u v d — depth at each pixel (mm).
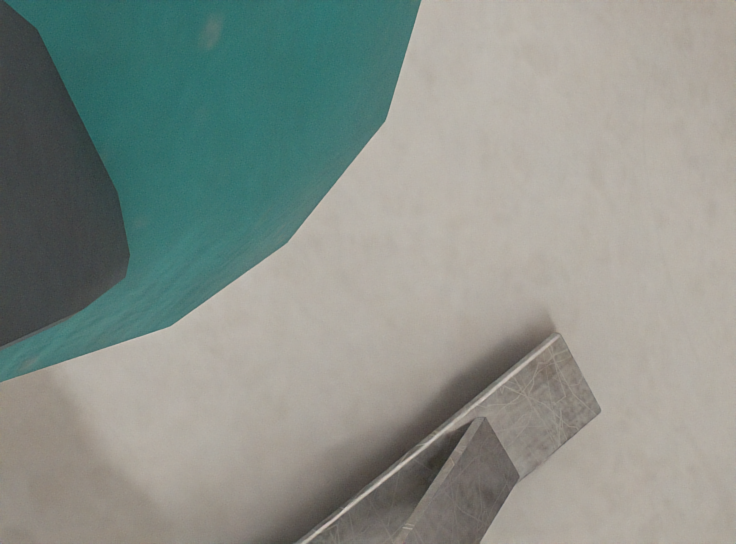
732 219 353
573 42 324
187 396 295
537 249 328
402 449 320
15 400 279
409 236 313
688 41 339
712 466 362
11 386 278
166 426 294
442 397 322
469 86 314
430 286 317
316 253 303
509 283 326
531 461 321
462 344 323
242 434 302
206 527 301
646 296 344
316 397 308
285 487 308
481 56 314
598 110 330
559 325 334
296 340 304
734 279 356
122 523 293
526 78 320
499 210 322
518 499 336
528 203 325
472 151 317
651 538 356
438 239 316
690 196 346
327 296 306
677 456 356
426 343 318
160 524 296
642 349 346
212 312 295
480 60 314
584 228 333
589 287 336
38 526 284
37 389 280
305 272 303
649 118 337
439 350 320
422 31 307
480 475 307
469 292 321
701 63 342
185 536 299
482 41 314
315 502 312
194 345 294
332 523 301
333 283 306
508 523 336
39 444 282
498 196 321
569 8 323
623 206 337
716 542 367
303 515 311
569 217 331
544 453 323
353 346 310
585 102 328
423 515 291
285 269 301
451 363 322
